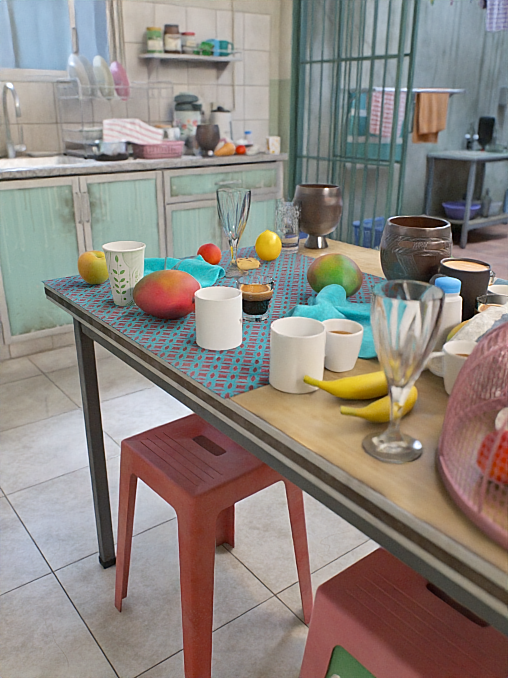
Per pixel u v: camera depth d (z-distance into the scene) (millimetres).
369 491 613
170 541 1649
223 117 3478
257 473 1180
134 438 1283
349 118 4230
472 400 796
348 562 1577
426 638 742
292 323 847
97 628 1376
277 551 1614
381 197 4808
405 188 4951
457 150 5215
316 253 1558
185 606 1169
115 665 1287
